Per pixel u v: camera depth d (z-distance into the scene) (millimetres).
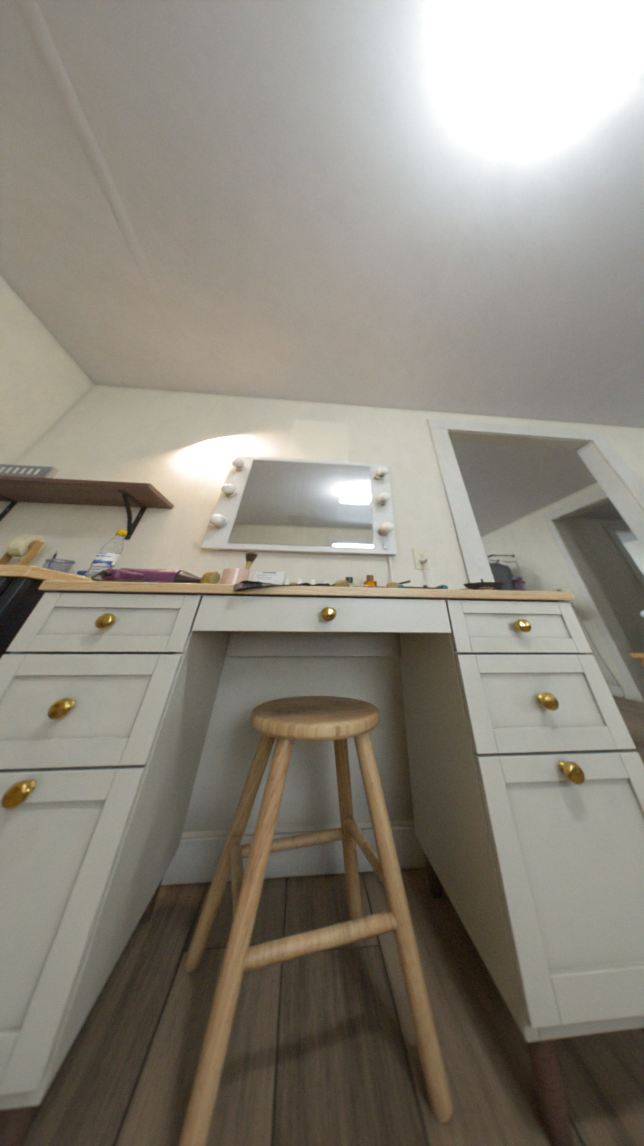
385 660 1062
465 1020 468
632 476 1839
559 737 579
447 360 1681
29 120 889
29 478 1112
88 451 1529
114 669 573
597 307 1393
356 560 1298
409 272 1263
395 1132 364
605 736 588
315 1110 380
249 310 1423
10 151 948
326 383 1851
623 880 475
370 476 1572
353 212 1081
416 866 760
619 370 1734
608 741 583
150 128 901
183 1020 465
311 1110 380
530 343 1575
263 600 684
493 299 1364
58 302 1397
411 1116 376
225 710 926
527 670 649
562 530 3496
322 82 822
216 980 517
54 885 416
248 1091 395
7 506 1284
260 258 1220
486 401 1986
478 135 908
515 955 419
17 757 486
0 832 440
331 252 1198
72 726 521
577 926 441
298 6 721
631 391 1888
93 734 517
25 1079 330
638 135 905
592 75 807
